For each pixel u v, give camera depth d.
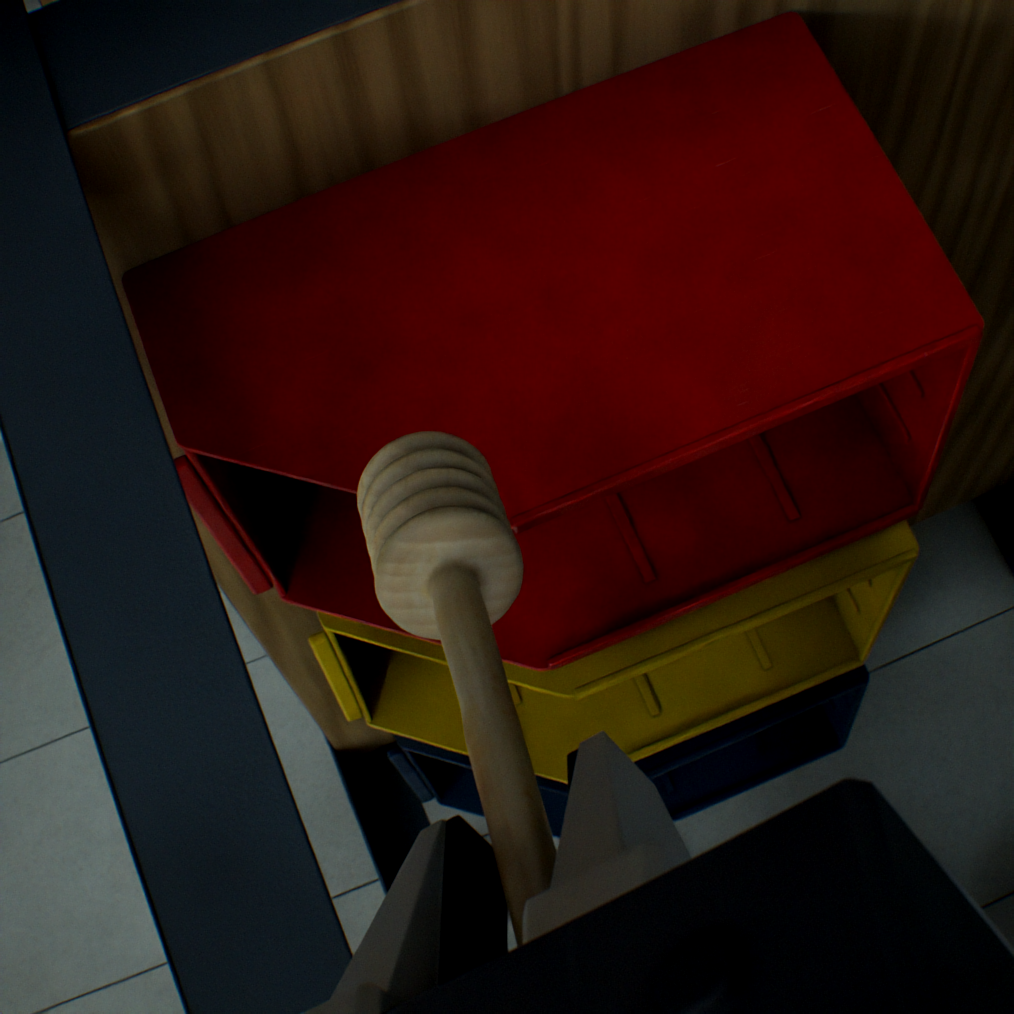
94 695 0.335
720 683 0.688
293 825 0.322
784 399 0.416
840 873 0.109
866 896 0.106
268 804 0.324
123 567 0.345
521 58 0.434
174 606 0.341
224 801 0.325
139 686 0.335
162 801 0.326
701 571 0.531
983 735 1.031
